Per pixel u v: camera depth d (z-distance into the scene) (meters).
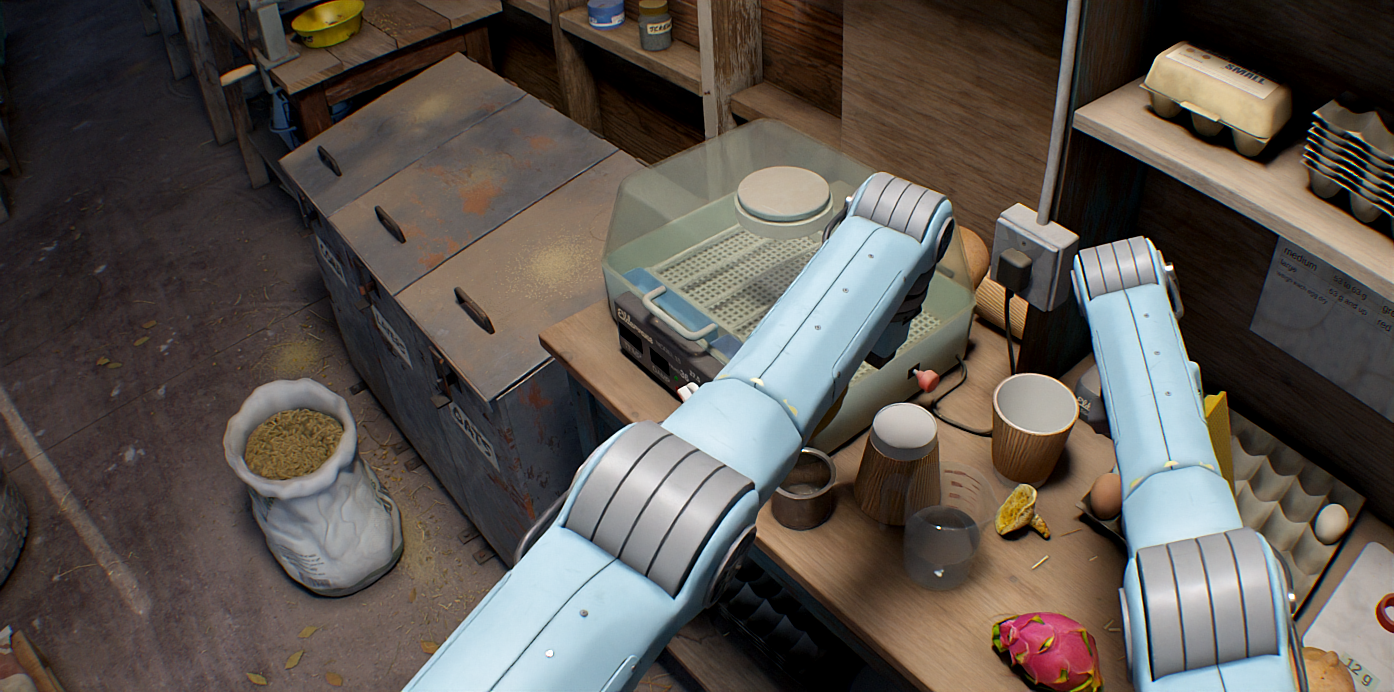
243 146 3.373
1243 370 1.187
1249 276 1.119
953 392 1.296
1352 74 0.880
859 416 1.214
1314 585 1.014
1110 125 0.956
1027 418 1.187
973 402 1.280
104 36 5.289
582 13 2.237
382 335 2.067
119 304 2.999
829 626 1.180
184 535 2.233
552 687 0.480
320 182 2.056
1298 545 1.033
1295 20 0.909
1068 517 1.127
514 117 2.070
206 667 1.943
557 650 0.491
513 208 1.844
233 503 2.313
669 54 2.025
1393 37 0.816
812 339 0.699
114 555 2.180
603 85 2.418
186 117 4.092
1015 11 1.232
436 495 2.322
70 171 3.837
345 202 1.978
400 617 2.057
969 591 1.060
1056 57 1.215
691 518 0.553
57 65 5.035
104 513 2.287
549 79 2.642
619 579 0.540
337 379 2.651
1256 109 0.862
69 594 2.080
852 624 1.049
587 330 1.424
